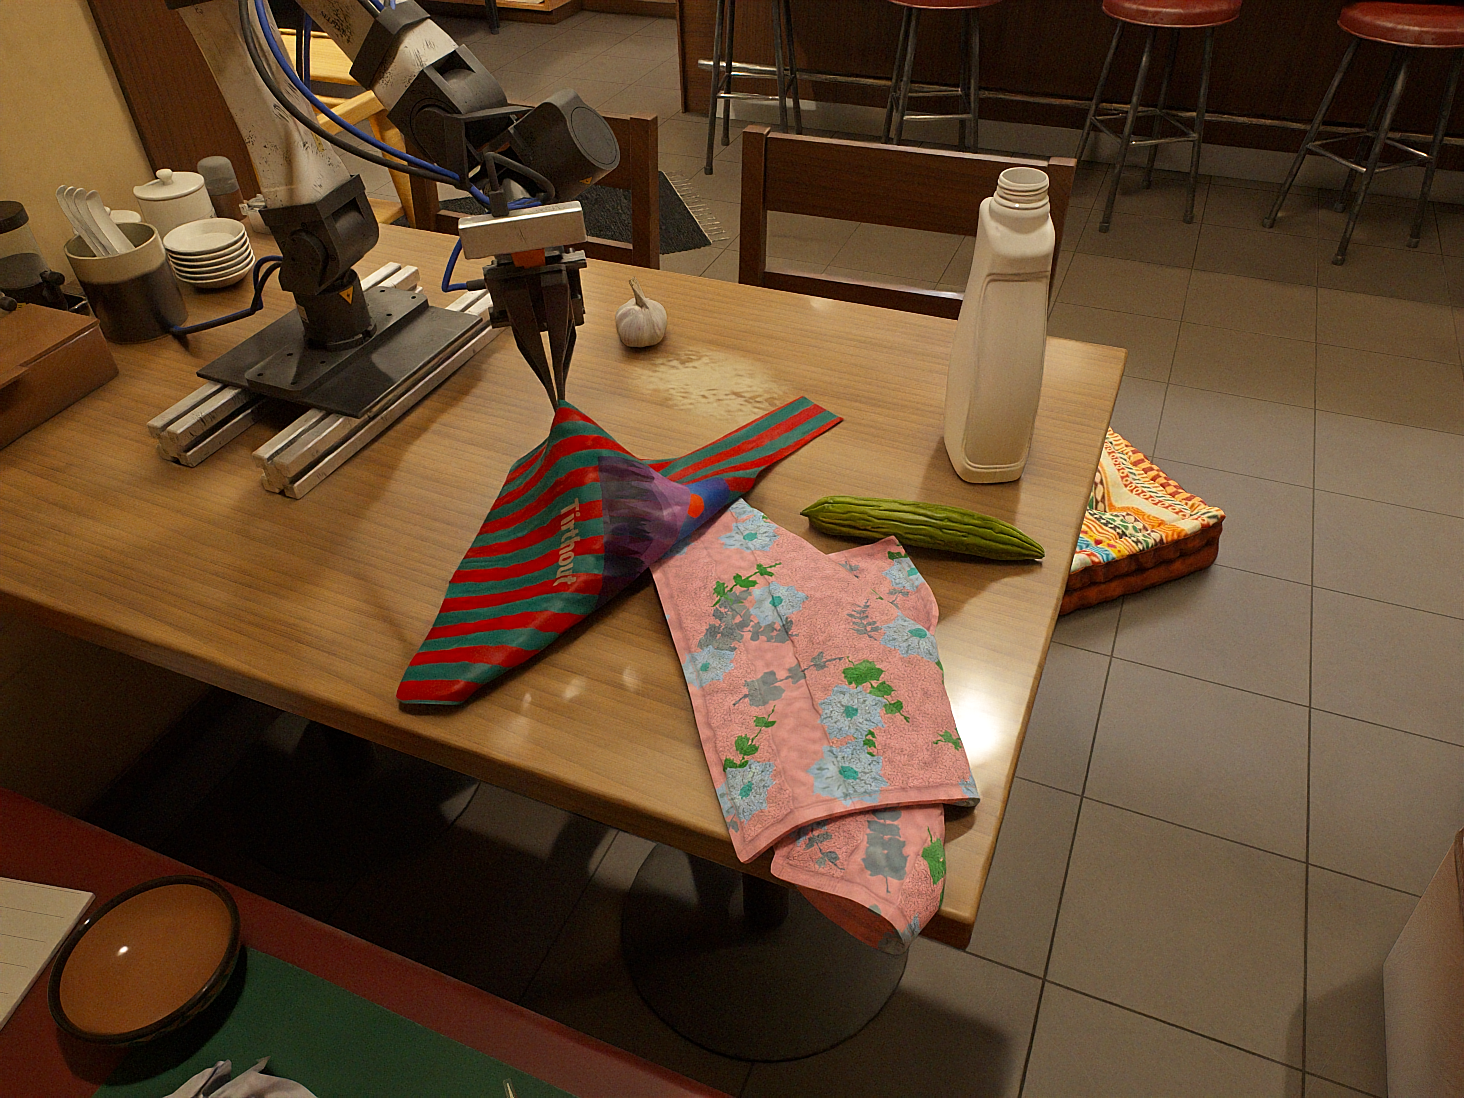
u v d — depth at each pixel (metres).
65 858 1.007
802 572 0.815
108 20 1.257
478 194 0.837
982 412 0.879
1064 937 1.381
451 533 0.900
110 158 1.313
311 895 1.456
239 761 1.635
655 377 1.081
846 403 1.035
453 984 0.904
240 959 0.924
